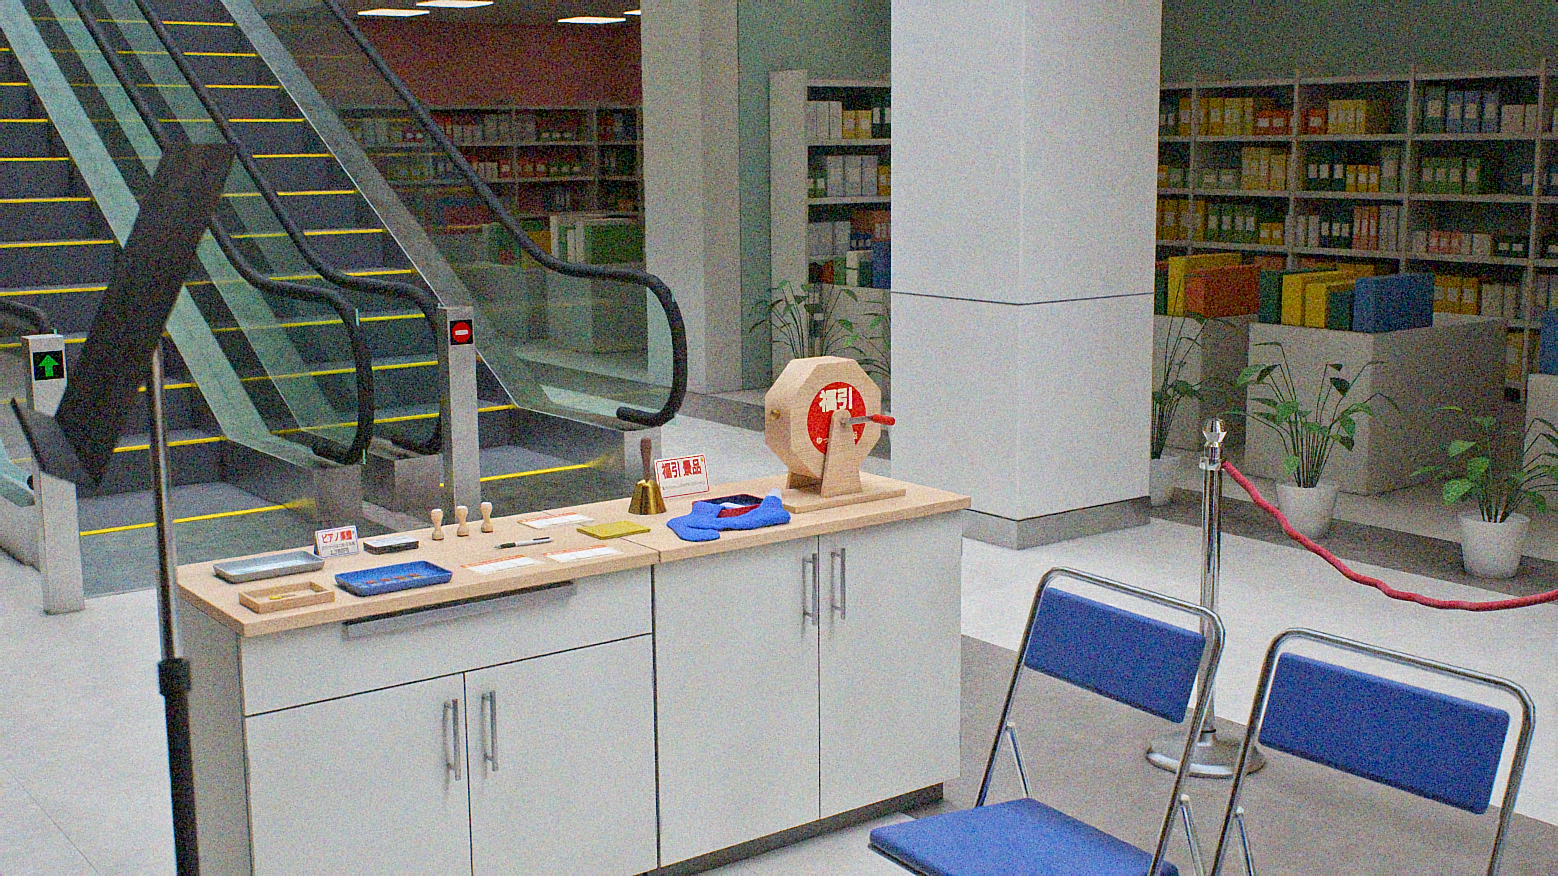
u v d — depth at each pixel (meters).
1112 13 7.039
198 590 3.418
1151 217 7.333
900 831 3.031
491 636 3.528
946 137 7.175
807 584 4.009
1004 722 3.214
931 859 2.910
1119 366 7.332
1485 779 2.477
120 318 1.825
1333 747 2.665
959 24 7.042
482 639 3.517
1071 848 2.984
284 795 3.303
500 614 3.534
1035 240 6.942
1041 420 7.093
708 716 3.886
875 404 4.245
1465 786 2.494
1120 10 7.064
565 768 3.676
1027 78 6.803
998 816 3.125
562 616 3.624
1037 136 6.875
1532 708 2.469
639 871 3.827
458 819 3.537
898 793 4.268
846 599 4.086
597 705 3.704
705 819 3.918
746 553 3.892
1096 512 7.356
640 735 3.781
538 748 3.630
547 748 3.643
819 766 4.106
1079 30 6.940
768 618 3.953
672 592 3.784
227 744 3.332
